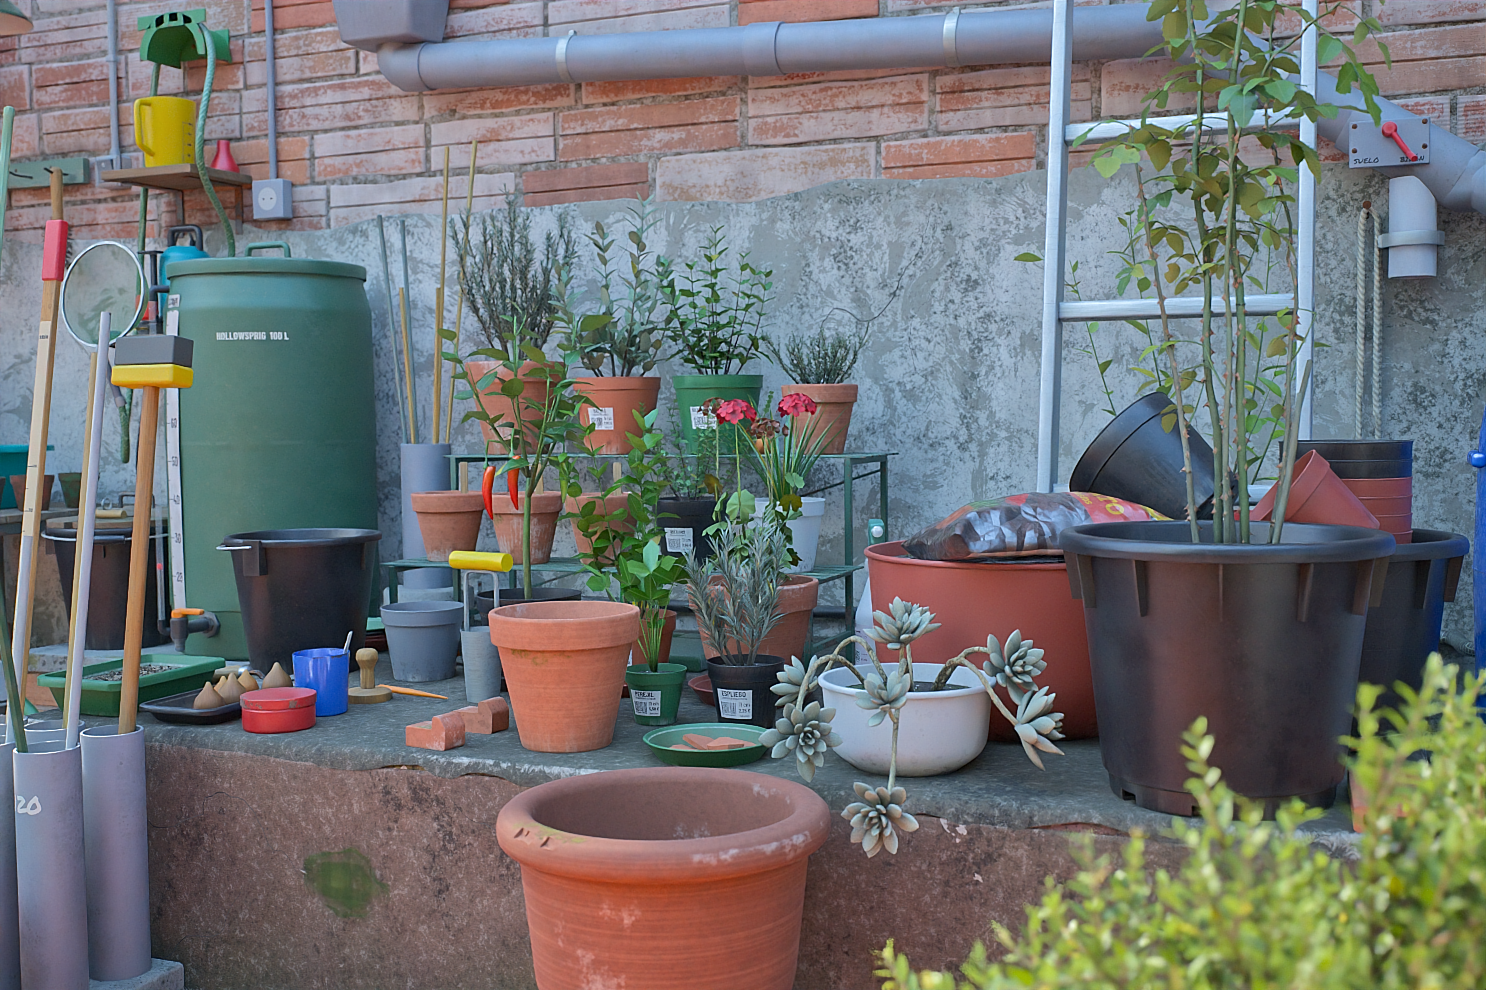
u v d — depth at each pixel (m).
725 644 2.160
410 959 2.038
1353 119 2.512
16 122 3.742
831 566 2.680
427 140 3.313
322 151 3.415
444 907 2.014
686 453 2.960
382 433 3.385
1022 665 1.808
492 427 2.495
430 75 3.185
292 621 2.581
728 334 3.062
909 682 1.712
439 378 3.163
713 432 2.819
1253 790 1.630
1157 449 2.190
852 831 1.695
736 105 3.038
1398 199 2.513
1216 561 1.578
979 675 1.805
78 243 3.686
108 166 3.579
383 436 3.385
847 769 1.899
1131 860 0.765
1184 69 1.722
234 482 3.004
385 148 3.349
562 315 3.203
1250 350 2.693
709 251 3.068
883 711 1.717
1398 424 2.609
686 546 2.625
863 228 2.948
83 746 2.064
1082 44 2.684
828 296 2.981
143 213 3.533
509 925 1.976
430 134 3.307
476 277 3.273
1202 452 2.198
